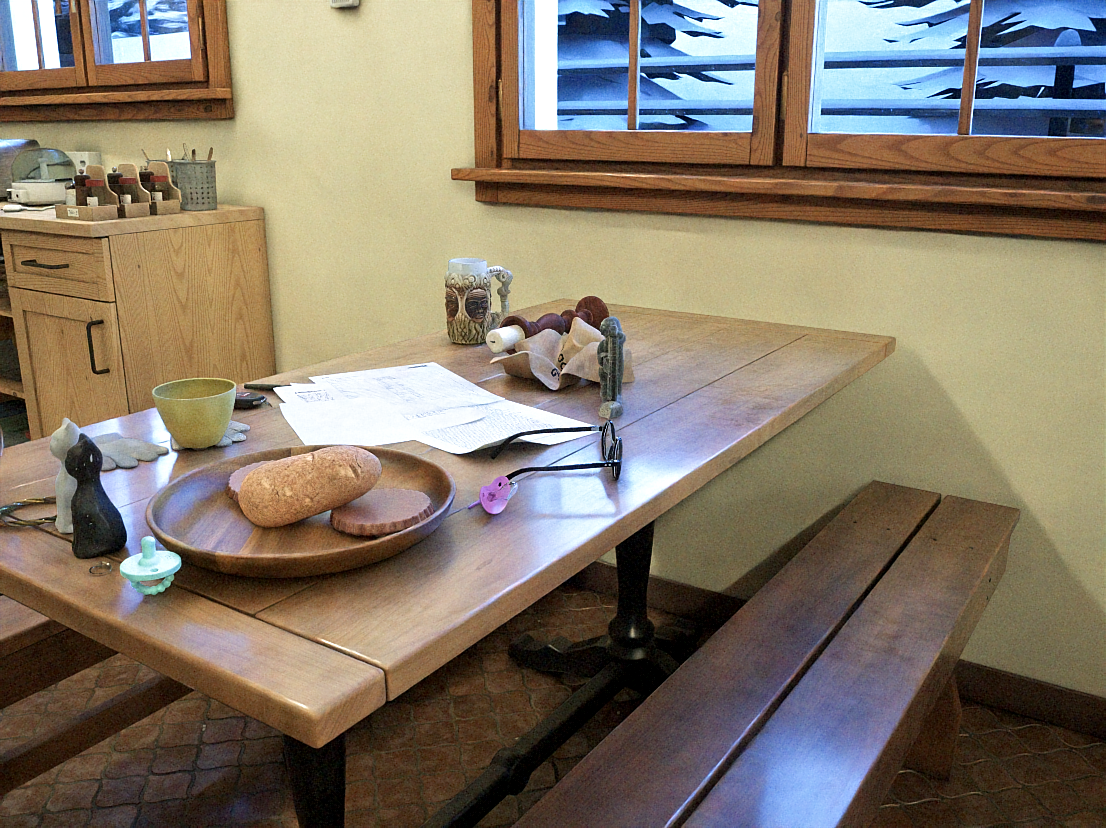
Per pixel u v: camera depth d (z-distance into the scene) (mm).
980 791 1731
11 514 1023
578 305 1871
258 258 2861
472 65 2330
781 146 1951
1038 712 1931
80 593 852
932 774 1772
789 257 2009
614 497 1075
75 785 1744
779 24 1873
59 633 1431
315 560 847
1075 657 1874
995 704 1977
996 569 1697
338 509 976
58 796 1714
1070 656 1879
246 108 2794
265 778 1770
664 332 1907
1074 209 1627
